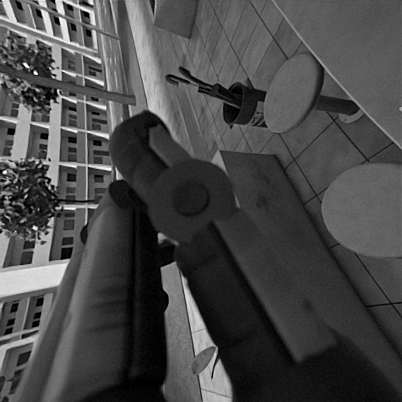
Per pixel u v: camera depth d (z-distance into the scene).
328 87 1.302
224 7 2.323
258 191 1.363
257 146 1.843
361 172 0.726
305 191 1.424
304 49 1.454
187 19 2.978
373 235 0.703
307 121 1.414
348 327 1.051
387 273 1.070
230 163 1.420
